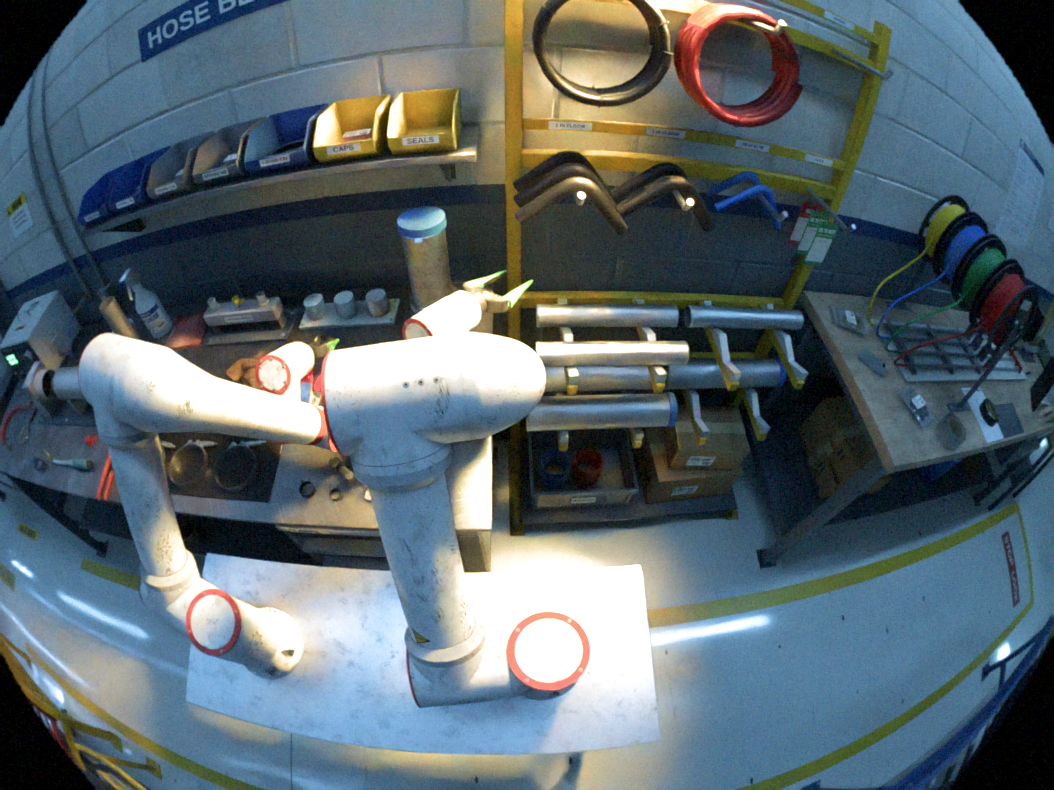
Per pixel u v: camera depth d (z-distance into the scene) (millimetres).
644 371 1416
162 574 552
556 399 1339
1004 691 526
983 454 1727
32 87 354
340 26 738
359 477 465
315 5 682
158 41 611
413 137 811
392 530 482
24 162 638
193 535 1421
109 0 359
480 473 947
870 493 1639
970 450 953
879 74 574
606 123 927
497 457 2014
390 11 729
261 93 831
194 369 486
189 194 836
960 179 928
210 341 1176
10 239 851
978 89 598
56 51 331
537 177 997
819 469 1665
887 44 621
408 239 959
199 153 797
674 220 1201
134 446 484
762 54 791
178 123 830
